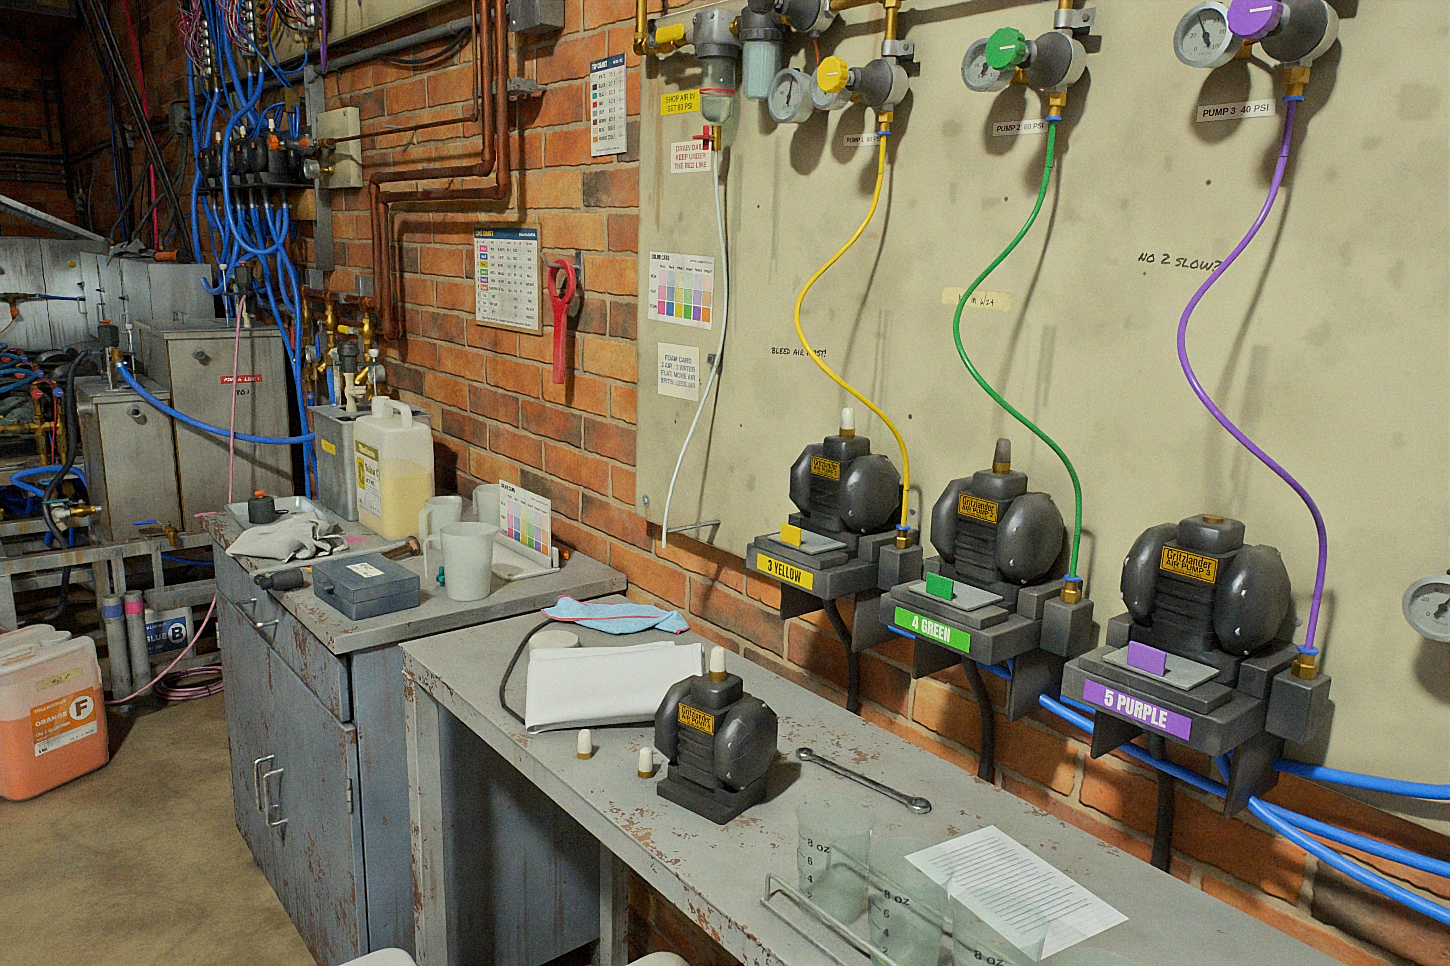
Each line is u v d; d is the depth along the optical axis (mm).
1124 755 1135
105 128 5468
